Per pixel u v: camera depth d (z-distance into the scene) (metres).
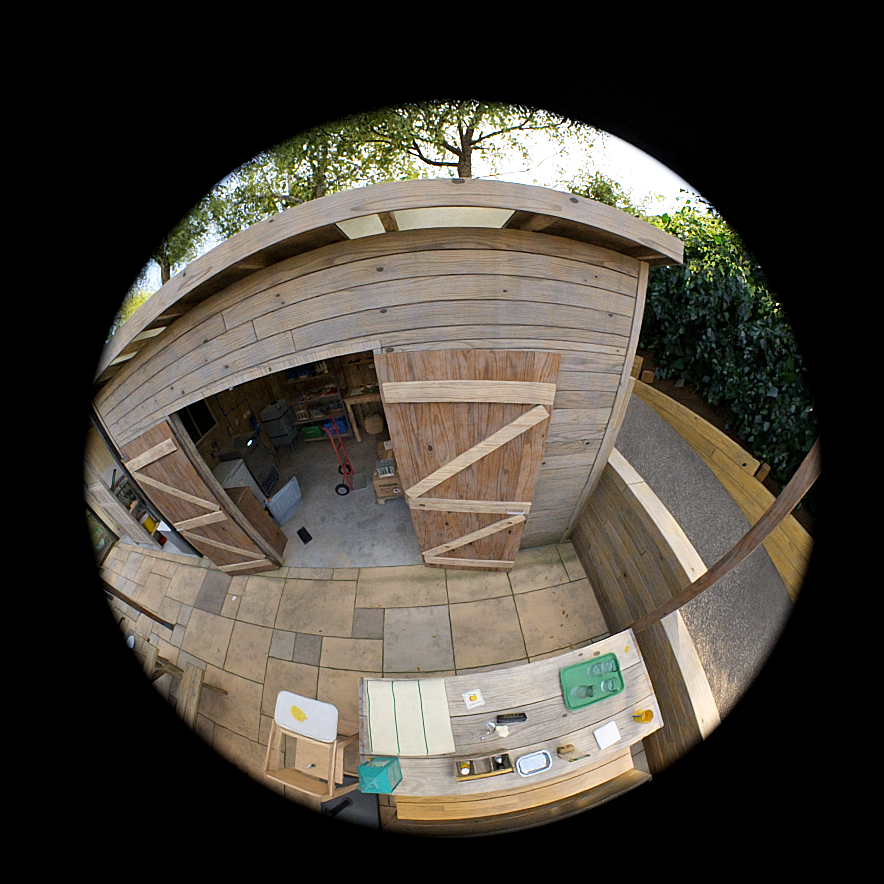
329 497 3.089
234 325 0.786
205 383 0.923
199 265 0.415
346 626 1.795
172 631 1.262
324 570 2.240
